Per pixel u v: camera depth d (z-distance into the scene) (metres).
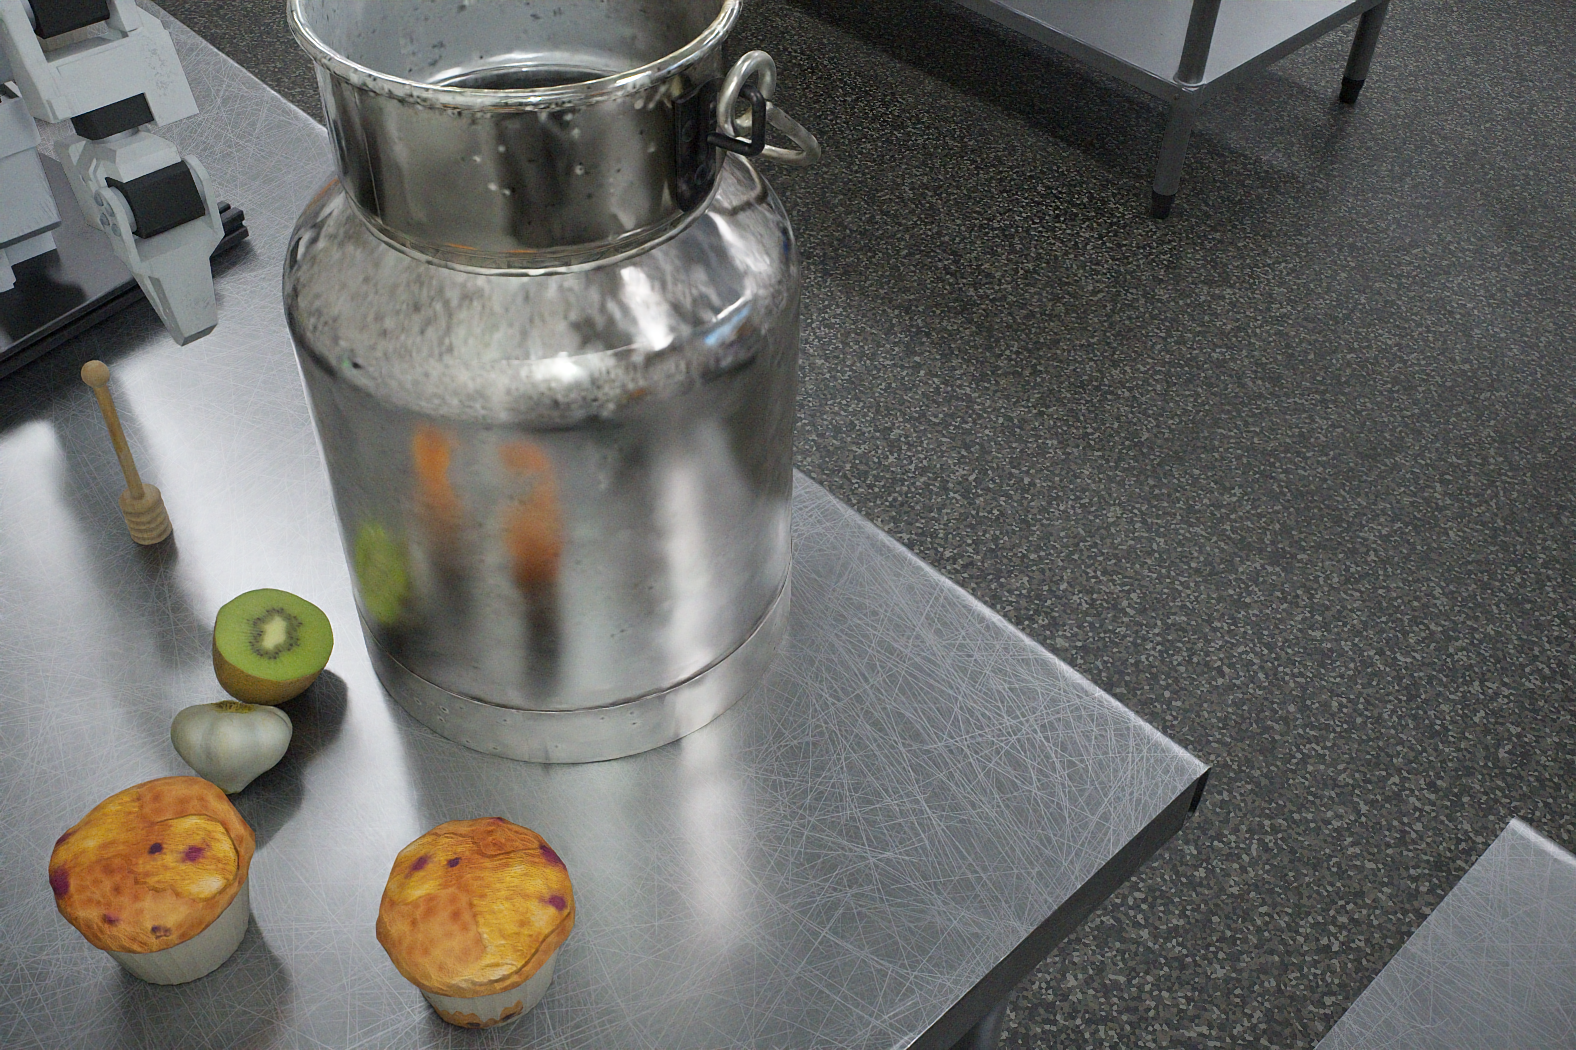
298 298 0.592
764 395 0.619
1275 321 2.440
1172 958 1.637
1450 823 1.768
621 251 0.563
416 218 0.544
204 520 0.807
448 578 0.627
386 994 0.619
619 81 0.508
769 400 0.626
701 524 0.629
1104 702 0.735
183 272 0.687
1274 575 2.043
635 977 0.627
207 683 0.730
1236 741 1.845
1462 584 2.039
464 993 0.568
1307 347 2.395
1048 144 2.804
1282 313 2.456
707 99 0.541
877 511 2.111
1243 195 2.699
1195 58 2.427
